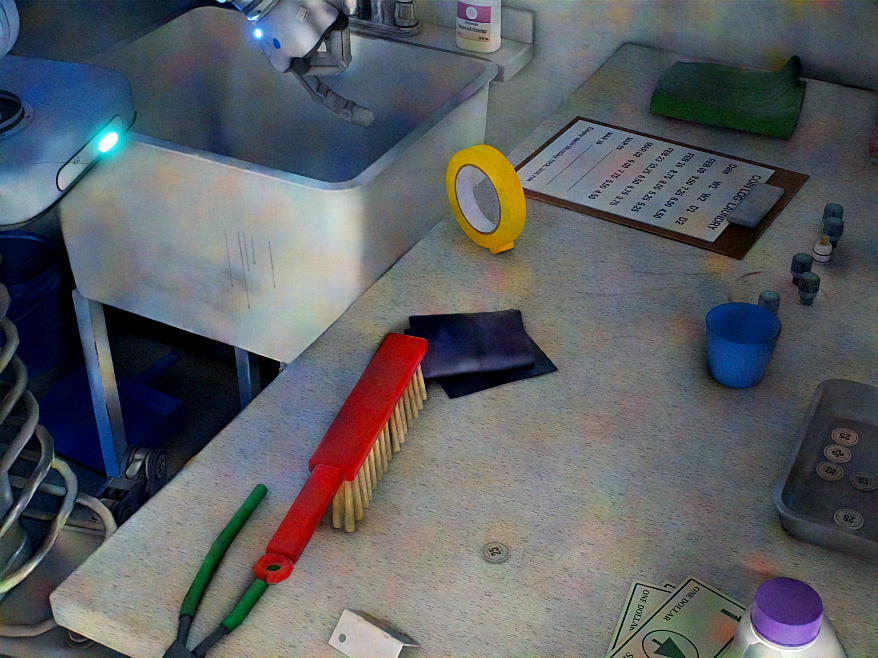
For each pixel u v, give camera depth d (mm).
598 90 1849
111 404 2234
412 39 2101
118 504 2111
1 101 1523
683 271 1464
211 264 1902
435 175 1937
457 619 1047
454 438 1229
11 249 2850
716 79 1849
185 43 2214
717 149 1703
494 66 2015
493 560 1097
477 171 2078
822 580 1080
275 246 1818
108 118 1548
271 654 1018
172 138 2242
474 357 1295
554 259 1485
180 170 1825
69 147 1469
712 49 1958
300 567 1094
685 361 1327
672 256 1490
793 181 1626
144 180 1871
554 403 1272
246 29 2210
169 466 2571
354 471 1091
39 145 1445
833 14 1847
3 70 1600
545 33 2076
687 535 1123
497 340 1309
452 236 1527
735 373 1276
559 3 2038
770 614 756
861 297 1421
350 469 1088
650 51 1960
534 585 1077
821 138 1727
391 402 1162
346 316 1394
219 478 1185
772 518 1140
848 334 1365
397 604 1060
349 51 1383
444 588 1074
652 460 1203
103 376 2193
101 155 1541
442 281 1449
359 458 1101
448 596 1067
